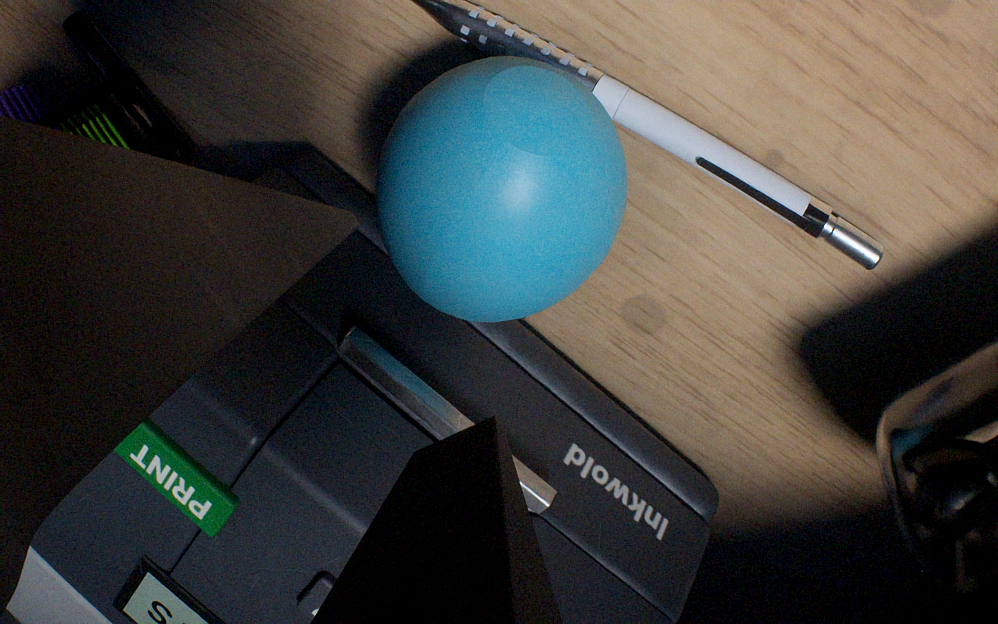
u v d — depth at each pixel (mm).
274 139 276
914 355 217
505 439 86
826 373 233
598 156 184
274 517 204
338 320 229
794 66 192
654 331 252
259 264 55
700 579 301
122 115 301
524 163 177
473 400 236
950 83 176
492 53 216
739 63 198
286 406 207
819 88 192
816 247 215
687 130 206
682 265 236
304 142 271
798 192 203
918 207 196
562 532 227
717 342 244
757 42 193
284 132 272
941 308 207
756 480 265
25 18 298
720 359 247
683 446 271
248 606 215
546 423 244
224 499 202
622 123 211
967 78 173
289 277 59
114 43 284
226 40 262
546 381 256
